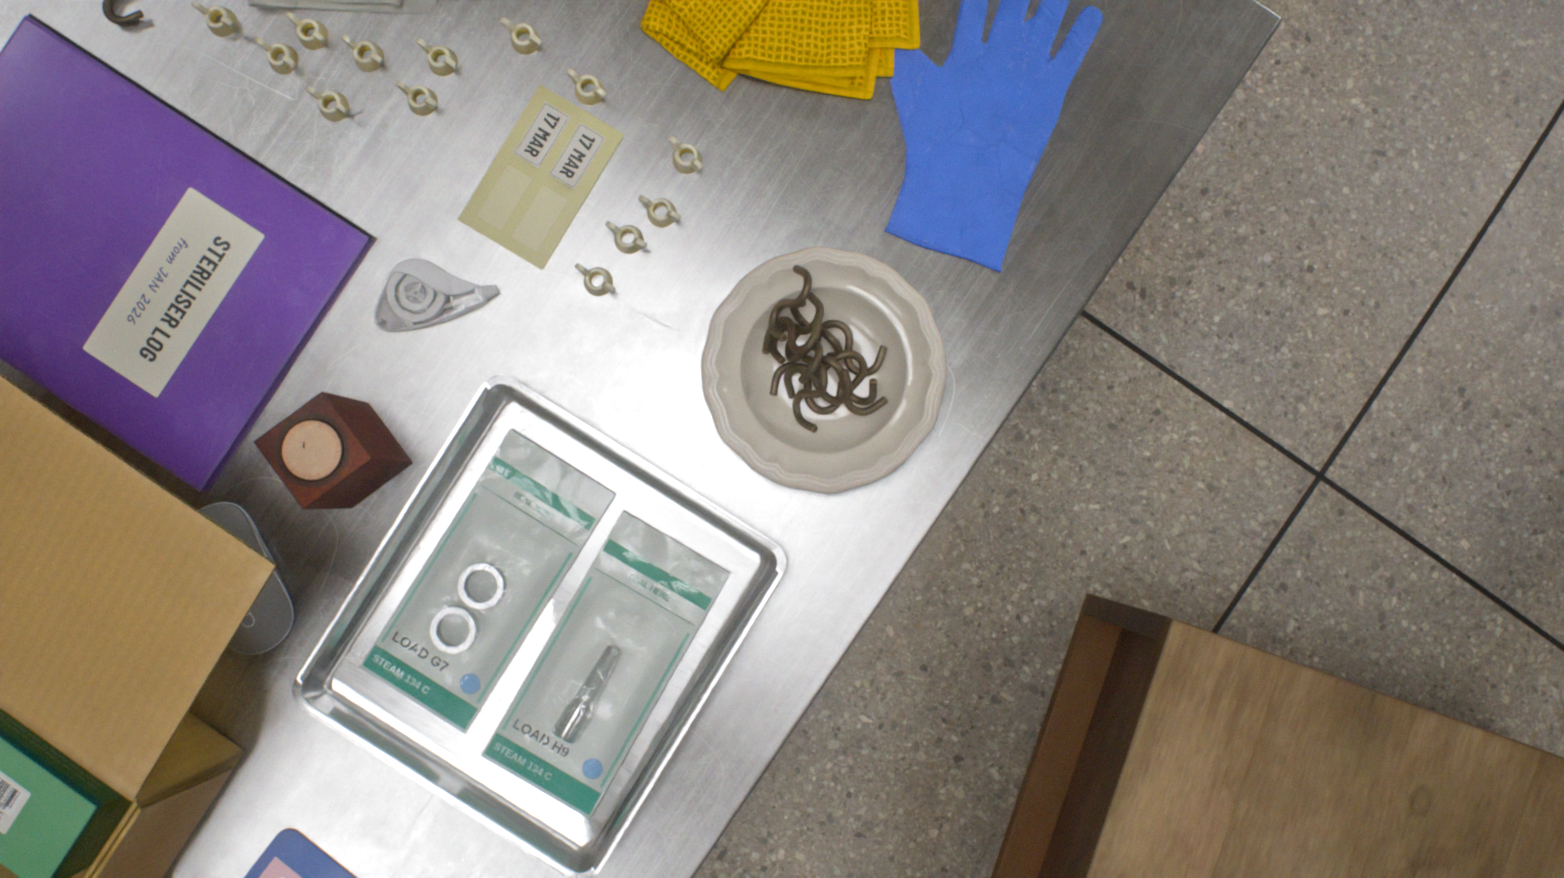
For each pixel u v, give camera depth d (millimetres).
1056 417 2019
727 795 1105
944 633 2005
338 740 1108
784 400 1113
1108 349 2023
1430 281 2027
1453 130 2037
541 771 1102
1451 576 2007
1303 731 1550
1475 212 2031
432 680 1106
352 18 1134
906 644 2005
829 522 1115
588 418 1119
